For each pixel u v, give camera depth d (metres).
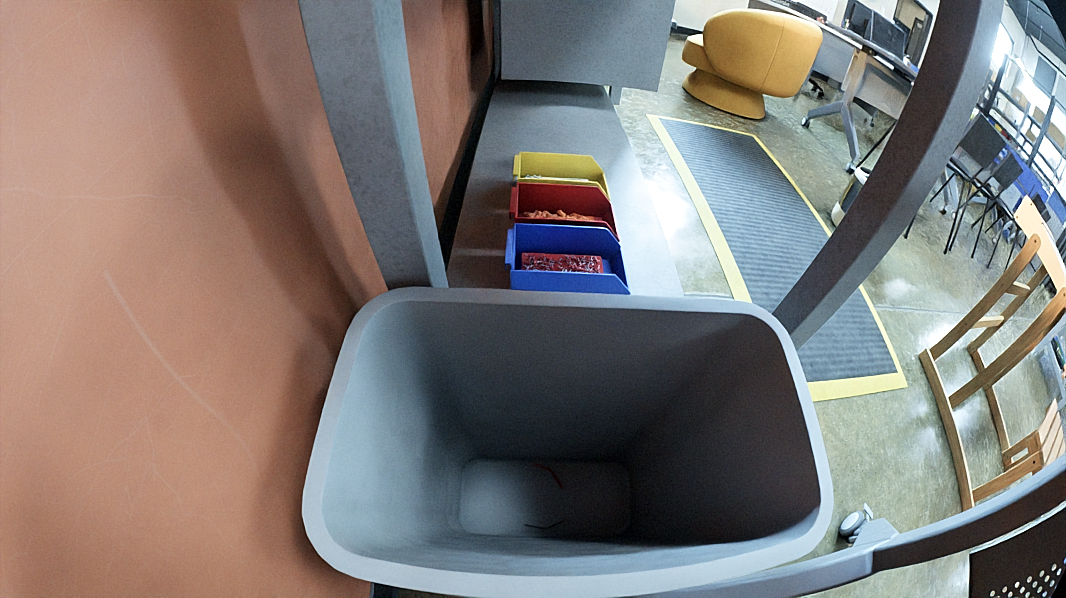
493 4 1.235
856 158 1.320
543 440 0.518
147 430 0.119
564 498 0.560
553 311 0.292
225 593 0.142
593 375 0.367
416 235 0.291
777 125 1.641
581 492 0.566
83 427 0.075
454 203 0.935
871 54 0.976
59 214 0.063
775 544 0.172
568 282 0.526
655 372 0.361
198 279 0.166
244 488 0.195
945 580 0.266
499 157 0.839
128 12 0.061
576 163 0.729
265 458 0.226
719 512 0.308
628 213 0.715
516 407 0.431
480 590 0.165
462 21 0.808
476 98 1.180
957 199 1.280
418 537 0.313
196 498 0.146
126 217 0.106
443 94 0.724
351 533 0.205
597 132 0.939
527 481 0.578
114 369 0.101
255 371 0.224
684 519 0.372
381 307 0.283
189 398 0.155
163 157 0.123
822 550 0.448
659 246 0.657
